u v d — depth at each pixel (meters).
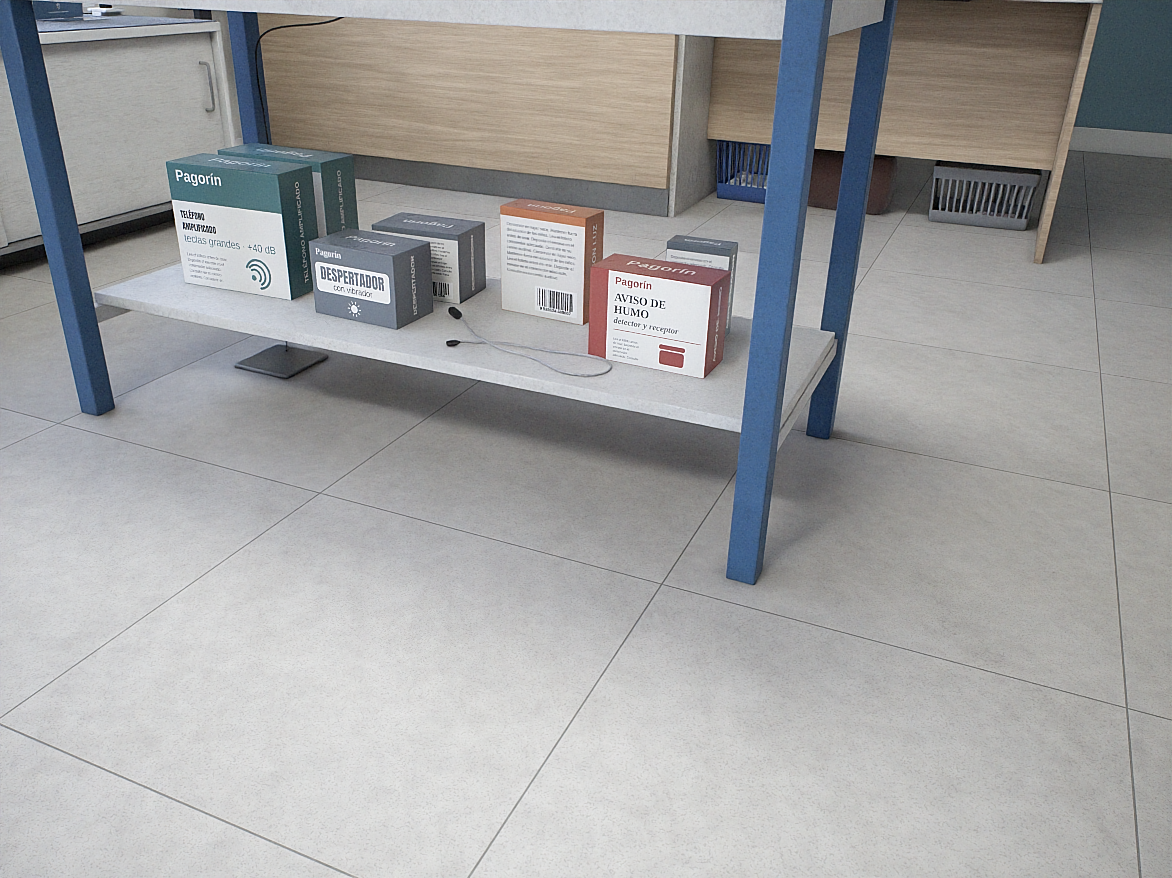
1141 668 1.263
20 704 1.160
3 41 1.589
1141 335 2.411
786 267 1.206
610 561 1.461
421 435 1.828
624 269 1.522
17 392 1.964
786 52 1.108
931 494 1.666
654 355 1.544
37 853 0.971
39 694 1.176
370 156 3.801
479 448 1.785
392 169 3.783
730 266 1.624
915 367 2.188
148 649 1.256
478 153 3.577
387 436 1.821
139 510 1.564
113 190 2.883
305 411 1.912
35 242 2.658
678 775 1.081
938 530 1.561
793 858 0.985
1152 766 1.109
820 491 1.667
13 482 1.637
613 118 3.317
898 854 0.992
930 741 1.137
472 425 1.871
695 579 1.423
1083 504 1.646
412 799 1.043
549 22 1.219
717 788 1.066
